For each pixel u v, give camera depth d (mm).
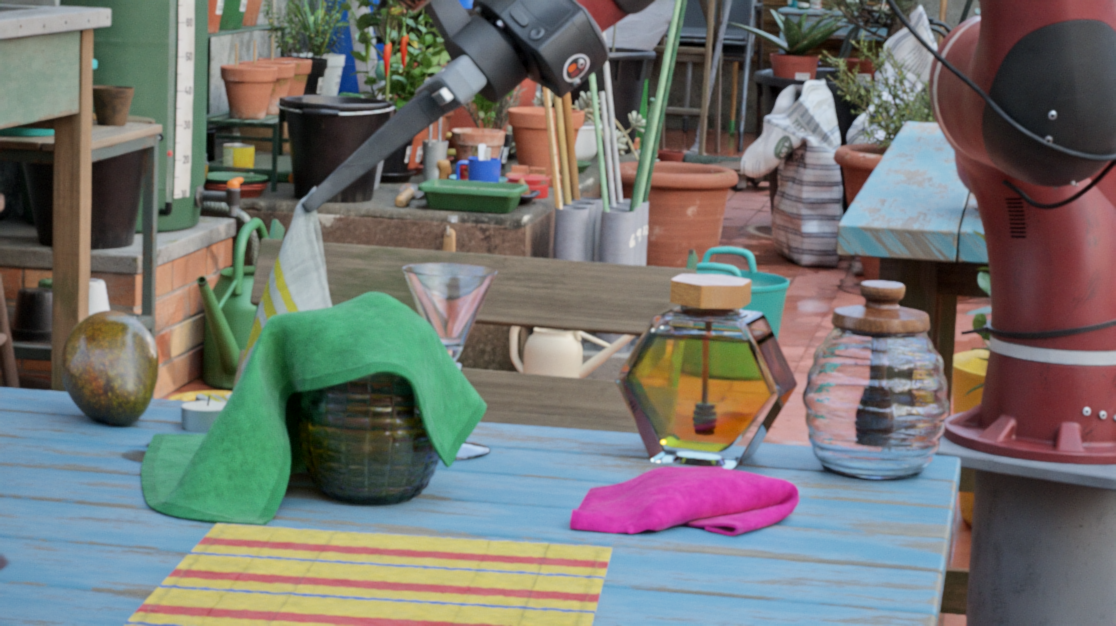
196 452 1723
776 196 8707
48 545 1623
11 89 4687
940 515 1799
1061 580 2401
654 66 13513
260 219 6423
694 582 1596
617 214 6324
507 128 7485
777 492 1768
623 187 7333
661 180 7240
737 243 9073
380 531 1691
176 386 6065
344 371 1722
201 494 1709
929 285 3356
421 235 6361
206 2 6143
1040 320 2382
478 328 6369
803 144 8498
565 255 6359
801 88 8614
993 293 2432
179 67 6047
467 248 6346
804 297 7895
